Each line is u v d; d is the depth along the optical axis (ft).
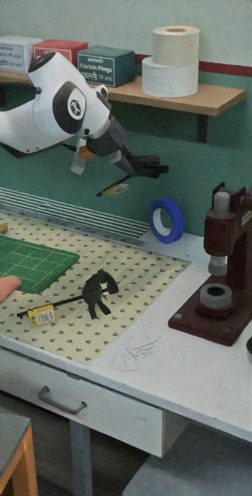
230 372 4.483
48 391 4.967
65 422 7.168
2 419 4.527
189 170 5.981
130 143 6.190
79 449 5.069
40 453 6.788
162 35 5.080
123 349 4.719
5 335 4.892
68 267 5.719
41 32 6.202
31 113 4.343
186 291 5.373
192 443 6.034
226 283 5.286
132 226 6.384
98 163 6.477
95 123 4.651
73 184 6.748
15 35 6.369
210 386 4.363
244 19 5.182
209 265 4.804
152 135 6.032
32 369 4.969
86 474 5.207
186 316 4.937
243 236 4.985
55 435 7.003
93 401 4.757
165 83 5.198
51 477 6.513
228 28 5.275
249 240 5.048
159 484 5.637
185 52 5.112
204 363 4.570
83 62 5.593
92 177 6.585
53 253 5.940
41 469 6.604
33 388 5.057
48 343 4.797
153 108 5.914
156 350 4.706
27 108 4.383
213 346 4.735
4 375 5.179
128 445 6.830
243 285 5.213
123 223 6.443
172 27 5.303
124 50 5.595
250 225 4.984
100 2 5.762
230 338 4.695
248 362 4.572
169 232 6.279
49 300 5.291
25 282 5.517
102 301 5.264
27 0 6.139
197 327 4.813
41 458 6.729
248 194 4.589
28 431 4.519
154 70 5.191
